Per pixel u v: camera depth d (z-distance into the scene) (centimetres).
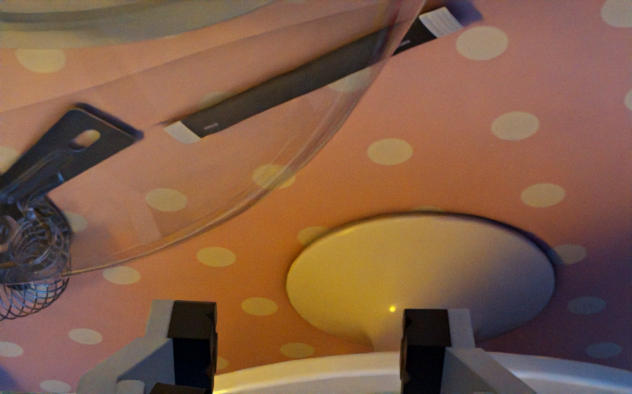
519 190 45.6
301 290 52.0
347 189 46.2
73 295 55.0
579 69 39.2
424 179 45.4
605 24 37.3
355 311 51.0
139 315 56.3
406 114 41.9
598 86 39.9
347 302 50.9
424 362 26.6
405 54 39.2
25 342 59.6
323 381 36.5
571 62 39.0
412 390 27.1
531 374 35.5
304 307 53.3
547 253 49.4
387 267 48.7
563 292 52.2
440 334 26.6
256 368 37.4
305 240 49.7
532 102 40.9
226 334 57.5
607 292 51.9
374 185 45.9
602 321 54.3
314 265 50.1
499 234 47.5
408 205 47.0
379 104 41.5
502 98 40.8
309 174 45.5
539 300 51.6
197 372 27.2
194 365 27.1
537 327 55.1
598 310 53.4
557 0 36.5
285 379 36.8
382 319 50.0
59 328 58.0
